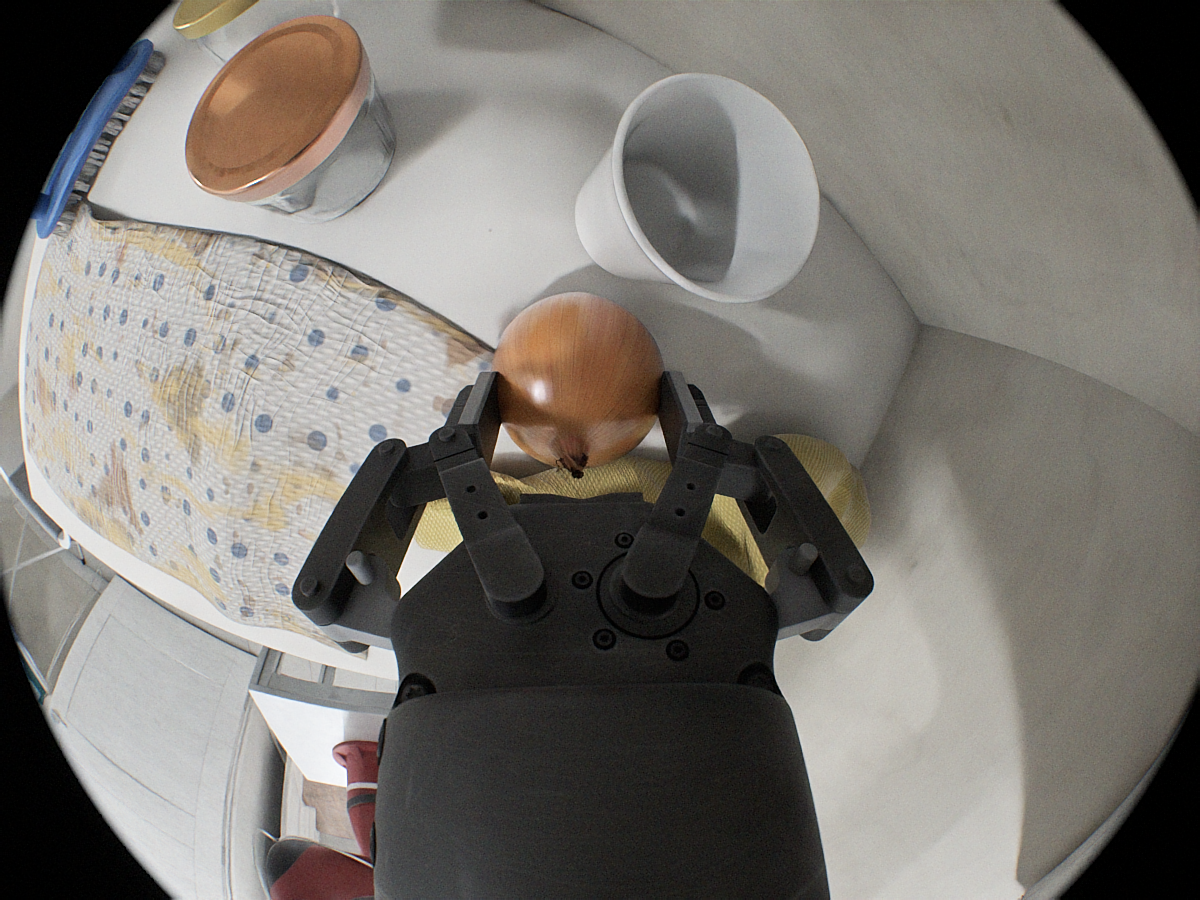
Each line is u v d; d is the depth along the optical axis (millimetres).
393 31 92
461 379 183
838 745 247
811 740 272
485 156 145
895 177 149
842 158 163
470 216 156
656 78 150
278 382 143
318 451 167
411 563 214
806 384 266
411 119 124
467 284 169
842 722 256
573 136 154
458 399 132
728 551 215
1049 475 166
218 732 632
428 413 183
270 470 154
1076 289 96
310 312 142
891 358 295
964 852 84
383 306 155
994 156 80
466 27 106
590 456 147
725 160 132
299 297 137
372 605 72
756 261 135
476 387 131
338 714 451
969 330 243
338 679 1273
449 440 106
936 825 126
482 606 69
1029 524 174
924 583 244
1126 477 97
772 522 103
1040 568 156
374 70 102
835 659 292
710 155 134
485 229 161
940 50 50
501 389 141
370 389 168
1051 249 95
